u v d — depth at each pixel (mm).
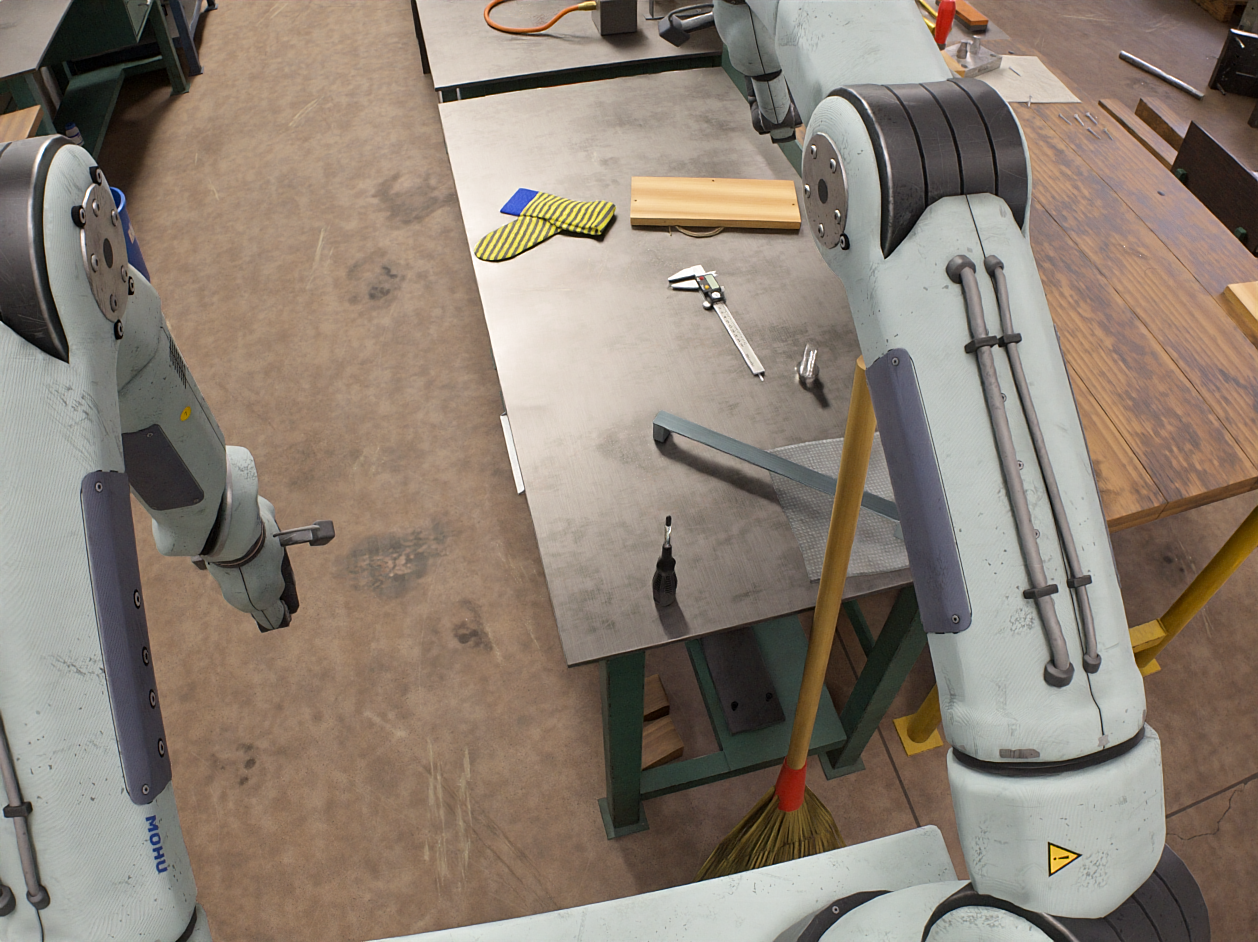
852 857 607
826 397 1196
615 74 1805
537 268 1363
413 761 1700
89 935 294
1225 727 1698
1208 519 2034
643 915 585
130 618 339
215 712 1755
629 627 986
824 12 445
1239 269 1356
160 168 3006
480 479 2126
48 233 299
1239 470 1089
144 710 338
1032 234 1394
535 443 1149
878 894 565
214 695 1779
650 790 1507
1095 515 387
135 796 321
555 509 1085
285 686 1795
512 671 1821
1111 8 3924
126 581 340
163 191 2912
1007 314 384
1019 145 401
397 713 1762
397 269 2609
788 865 606
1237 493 1106
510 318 1294
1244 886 1486
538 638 1868
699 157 1552
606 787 1551
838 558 911
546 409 1185
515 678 1812
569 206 1437
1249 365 1213
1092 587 373
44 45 1871
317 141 3069
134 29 2750
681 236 1410
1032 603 371
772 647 1670
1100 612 372
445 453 2176
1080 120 1625
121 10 2673
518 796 1659
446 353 2388
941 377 395
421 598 1927
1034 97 1680
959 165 399
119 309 356
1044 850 360
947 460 394
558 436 1156
